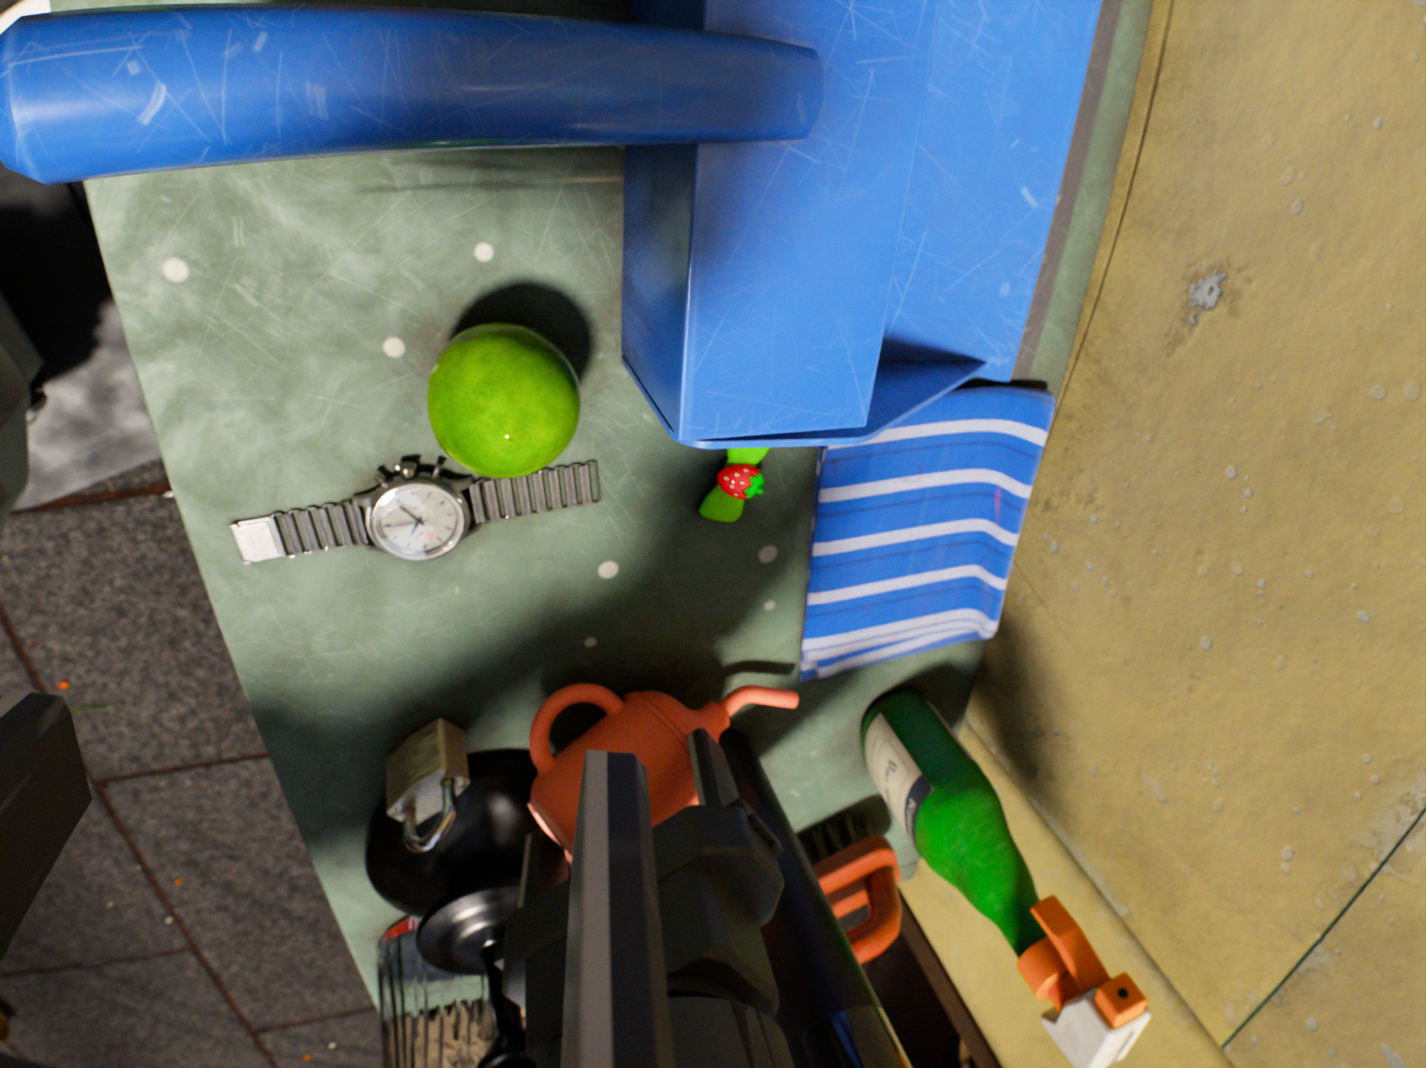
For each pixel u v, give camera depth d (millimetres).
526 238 292
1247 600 327
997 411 391
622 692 428
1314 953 305
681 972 258
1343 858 291
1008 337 381
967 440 401
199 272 262
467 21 161
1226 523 333
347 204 267
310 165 257
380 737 393
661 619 410
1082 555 422
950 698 525
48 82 126
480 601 369
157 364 272
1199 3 299
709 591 410
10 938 88
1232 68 292
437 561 351
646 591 397
